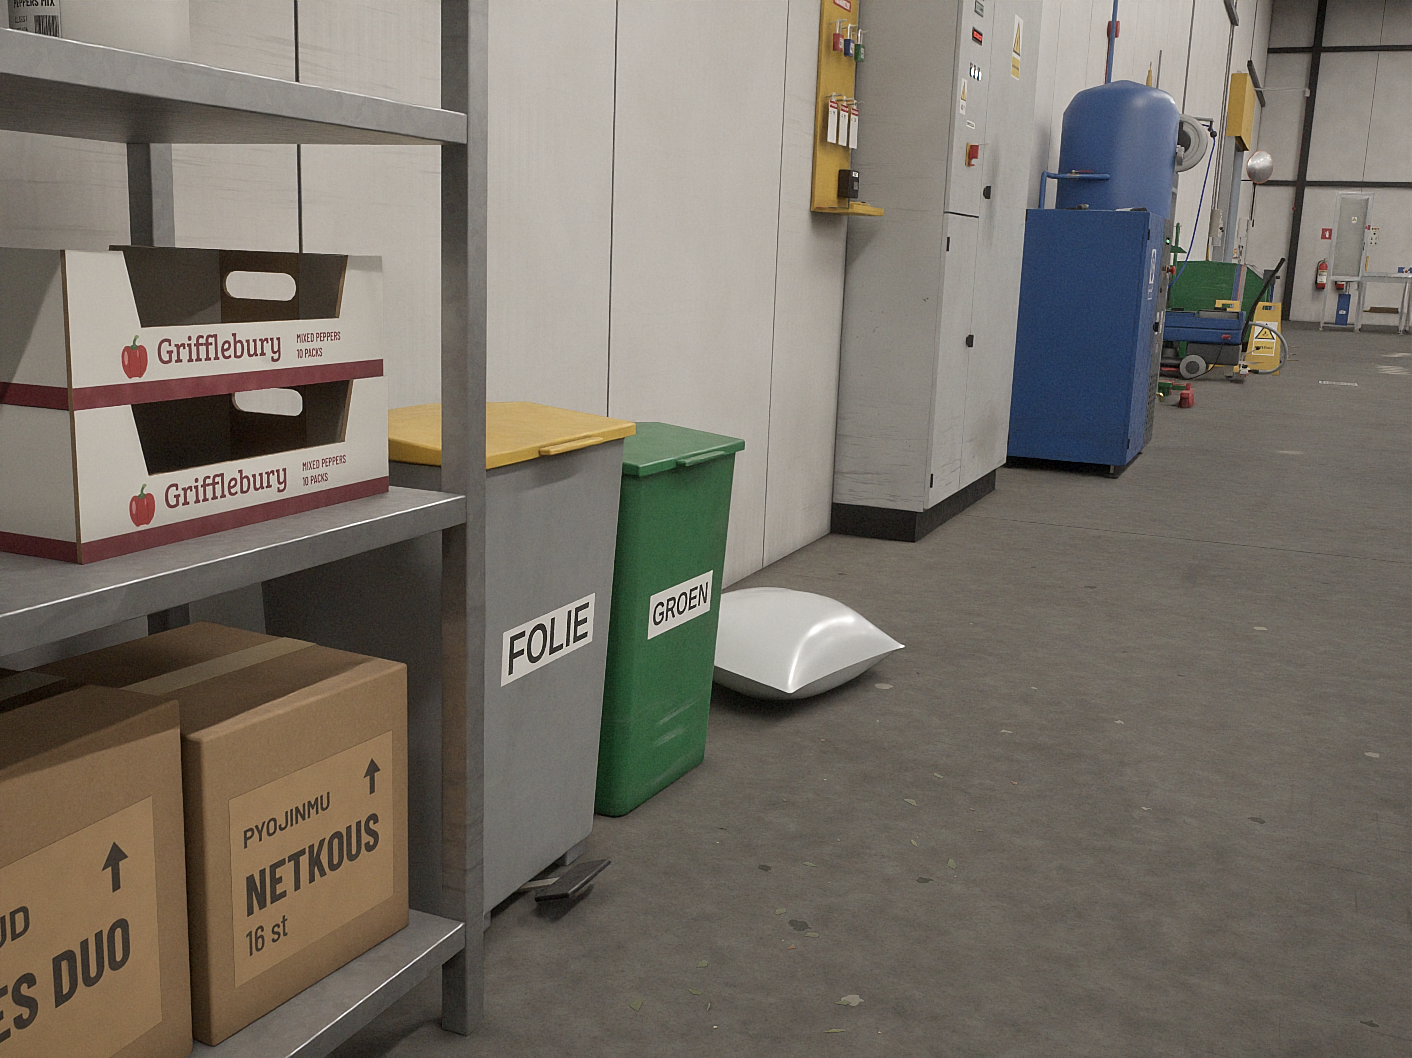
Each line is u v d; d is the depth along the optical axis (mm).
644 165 2993
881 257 4276
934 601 3645
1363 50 25079
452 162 1384
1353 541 4682
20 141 1567
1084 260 5745
